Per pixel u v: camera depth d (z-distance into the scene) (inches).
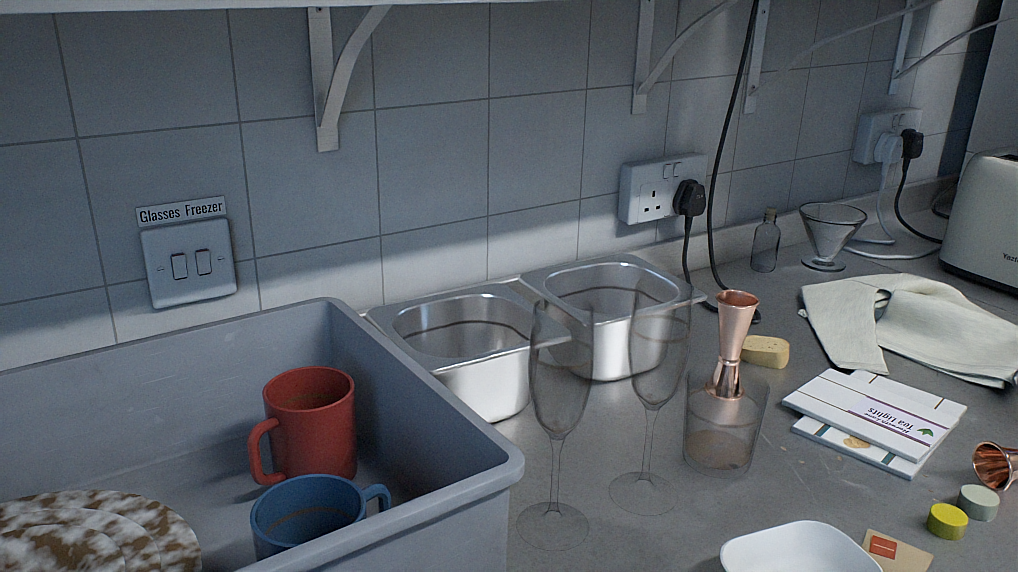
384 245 38.43
